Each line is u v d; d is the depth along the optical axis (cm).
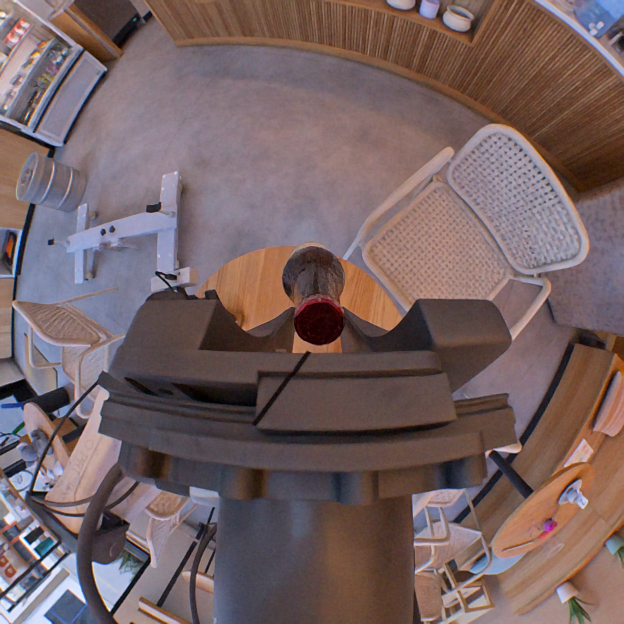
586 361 89.0
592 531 42.5
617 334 59.2
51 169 102.7
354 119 115.2
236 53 116.6
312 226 124.2
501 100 83.1
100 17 73.0
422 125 110.7
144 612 62.9
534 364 115.3
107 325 146.0
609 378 69.3
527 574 60.7
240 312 55.2
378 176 117.6
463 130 107.5
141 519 138.8
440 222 76.3
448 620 64.6
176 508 69.5
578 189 95.9
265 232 127.2
